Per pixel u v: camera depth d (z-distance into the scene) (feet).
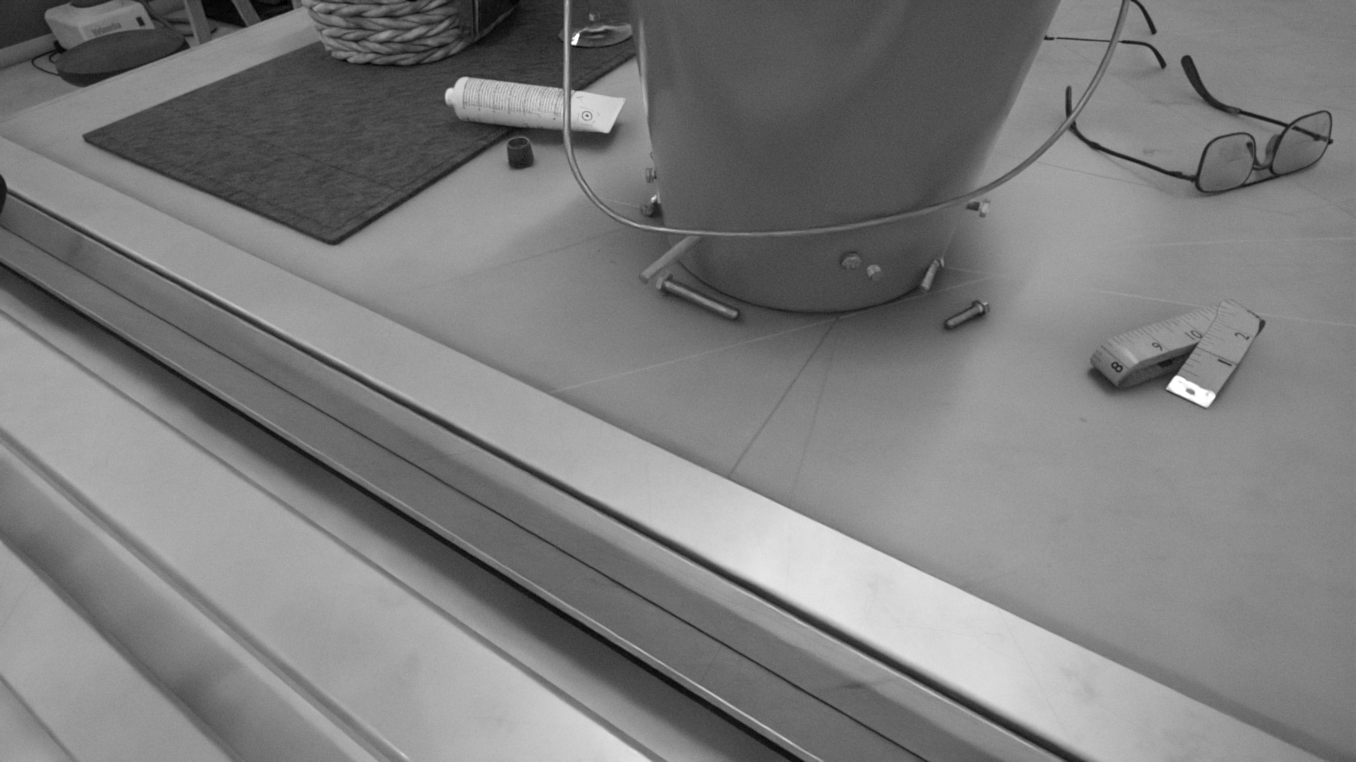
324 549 0.589
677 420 1.219
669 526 0.939
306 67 2.369
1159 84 2.066
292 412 1.119
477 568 1.018
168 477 0.649
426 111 2.094
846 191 1.159
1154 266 1.467
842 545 0.909
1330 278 1.417
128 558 1.064
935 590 0.860
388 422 1.122
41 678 0.839
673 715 0.865
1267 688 0.870
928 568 1.003
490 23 2.359
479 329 1.409
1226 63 2.150
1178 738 0.733
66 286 1.338
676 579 0.907
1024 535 1.034
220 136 2.028
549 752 0.471
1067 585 0.976
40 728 0.893
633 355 1.339
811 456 1.152
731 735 0.846
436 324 1.425
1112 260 1.487
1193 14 2.440
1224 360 1.178
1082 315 1.368
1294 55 2.171
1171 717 0.747
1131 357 1.189
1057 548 1.017
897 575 0.876
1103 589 0.970
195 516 0.617
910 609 0.844
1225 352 1.182
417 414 1.106
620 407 1.245
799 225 1.224
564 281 1.509
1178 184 1.684
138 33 6.457
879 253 1.275
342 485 1.133
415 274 1.547
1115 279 1.442
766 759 0.826
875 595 0.858
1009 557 1.010
